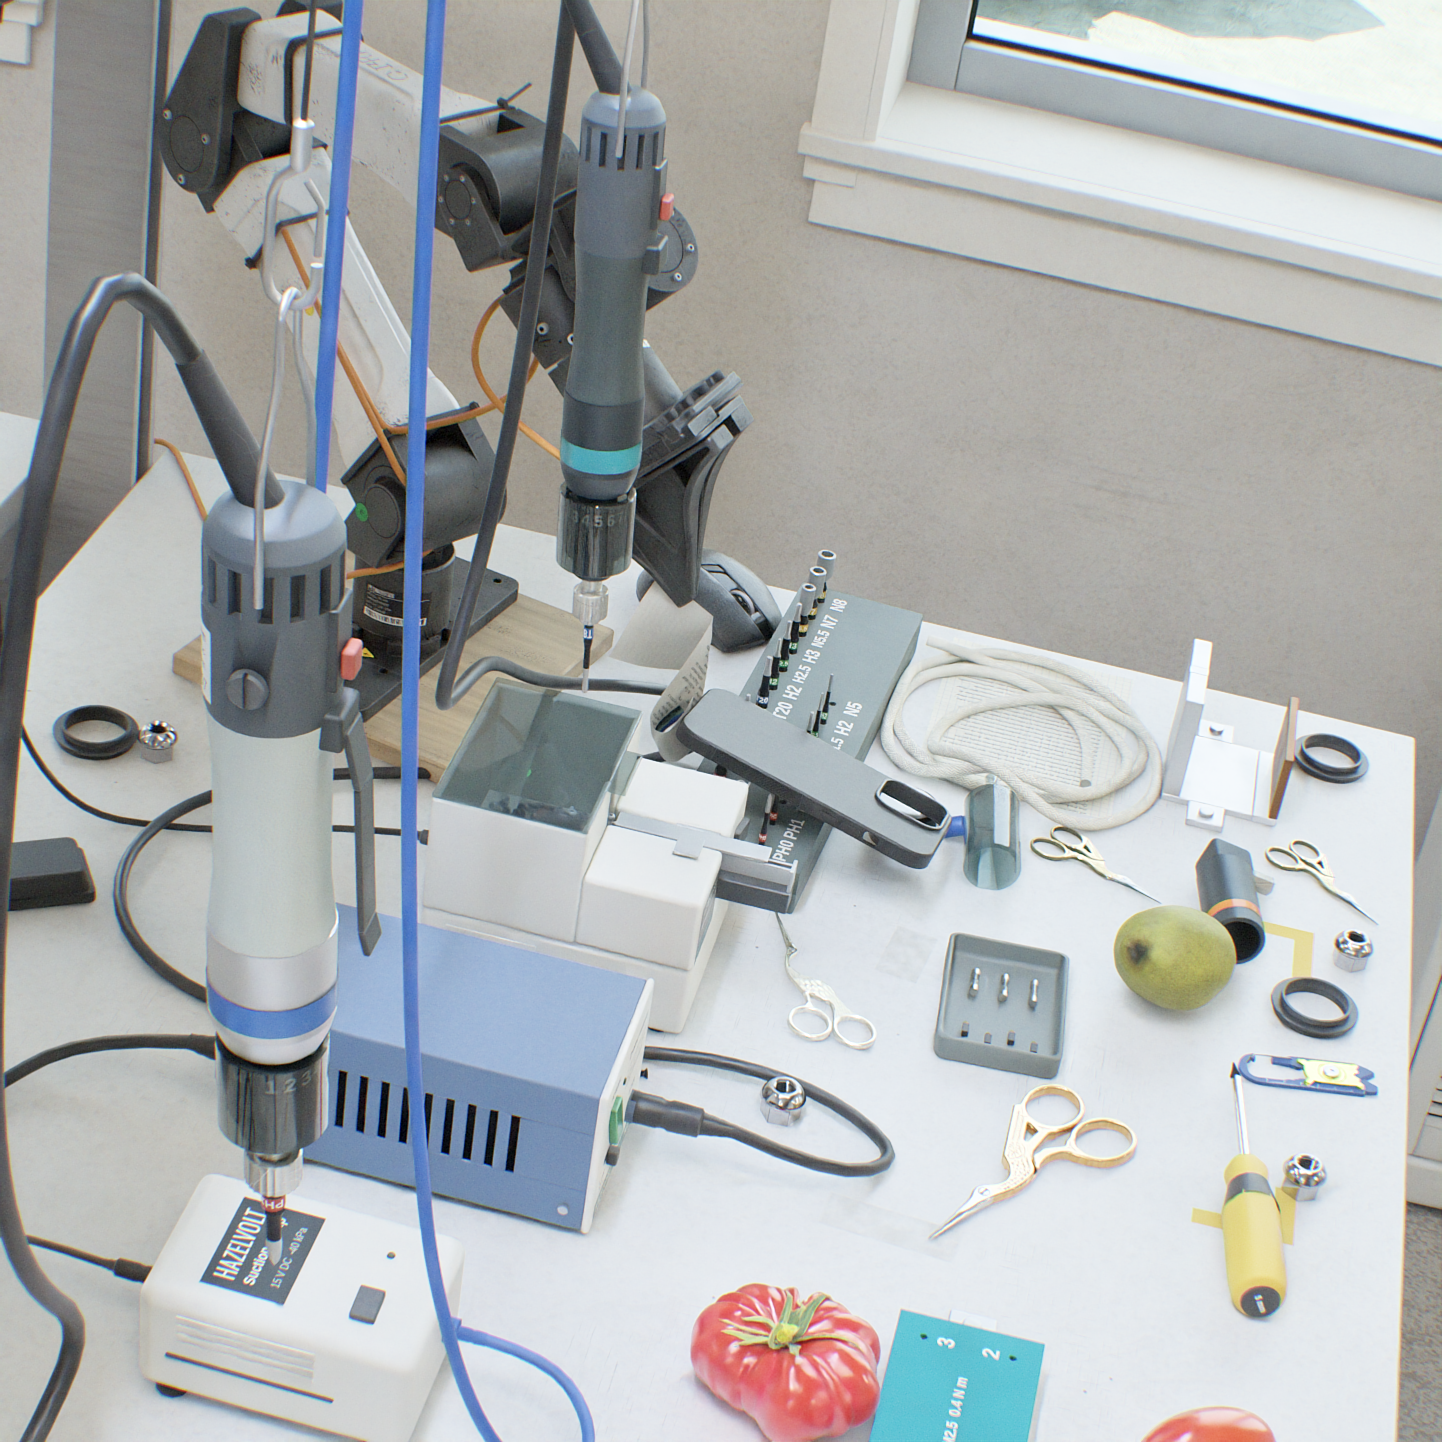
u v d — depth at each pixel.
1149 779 1.837
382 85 1.638
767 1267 1.412
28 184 2.919
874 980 1.620
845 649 1.858
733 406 1.604
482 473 1.734
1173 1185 1.506
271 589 0.737
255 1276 1.262
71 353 0.674
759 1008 1.584
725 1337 1.313
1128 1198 1.493
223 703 0.757
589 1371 1.335
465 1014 1.399
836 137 2.686
